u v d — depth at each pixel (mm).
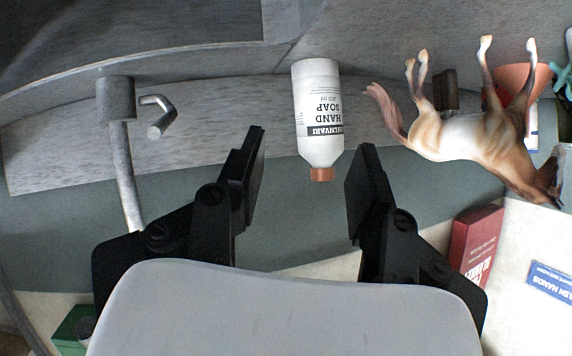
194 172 320
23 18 113
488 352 549
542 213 424
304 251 389
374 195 80
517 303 479
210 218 68
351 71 312
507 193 549
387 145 373
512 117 142
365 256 87
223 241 62
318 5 136
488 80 152
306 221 380
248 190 81
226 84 291
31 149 222
